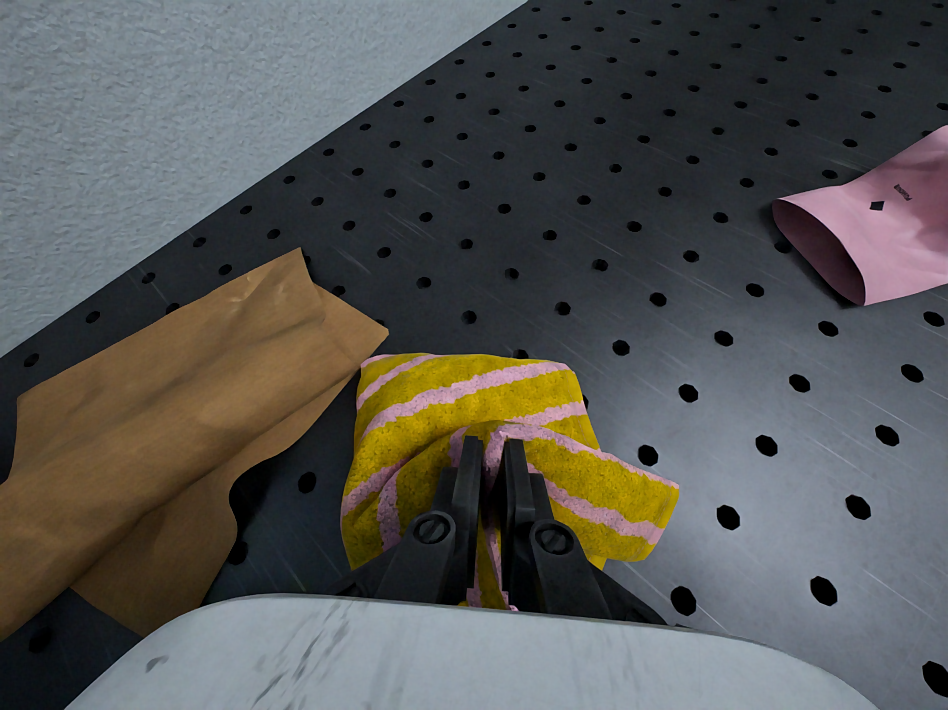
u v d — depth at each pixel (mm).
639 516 143
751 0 377
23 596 154
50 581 157
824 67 316
